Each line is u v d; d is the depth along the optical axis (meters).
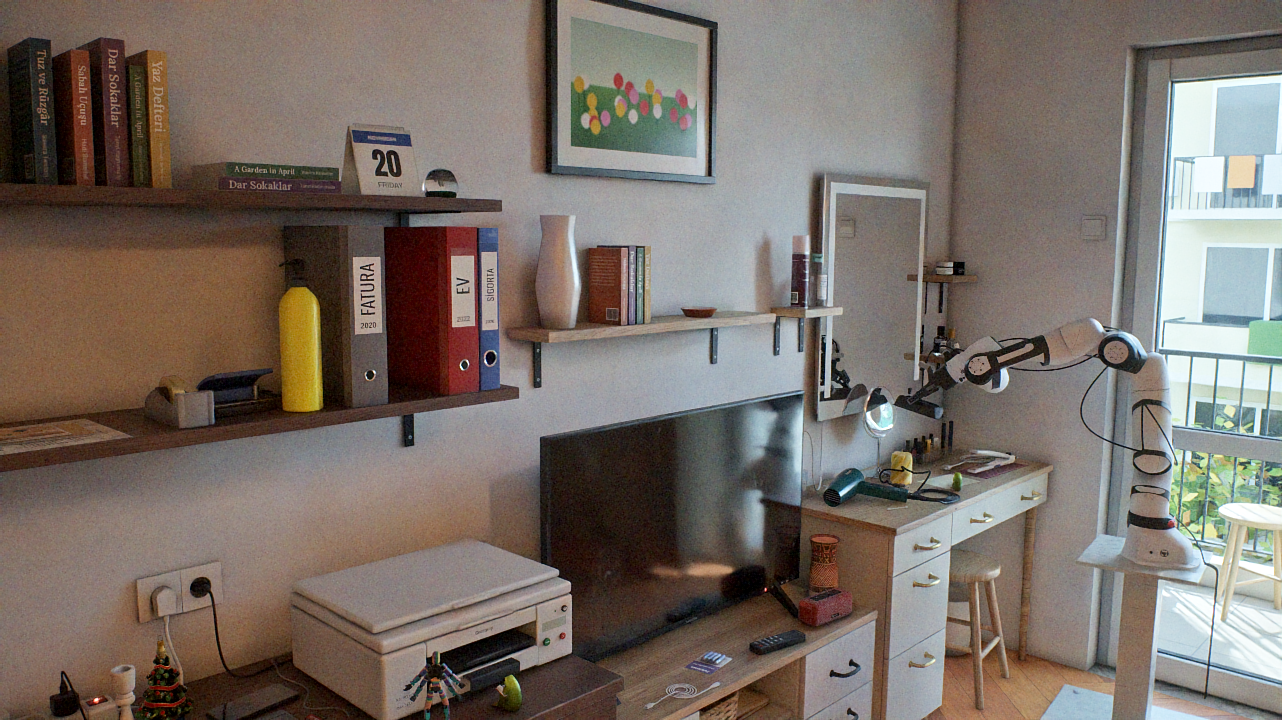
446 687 1.722
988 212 3.707
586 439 2.218
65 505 1.648
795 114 3.030
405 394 1.889
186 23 1.717
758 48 2.871
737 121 2.833
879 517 2.894
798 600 2.883
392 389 1.949
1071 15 3.428
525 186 2.300
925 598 2.977
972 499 3.121
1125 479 3.515
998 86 3.635
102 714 1.610
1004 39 3.603
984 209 3.717
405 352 1.971
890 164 3.458
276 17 1.834
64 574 1.656
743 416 2.625
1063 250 3.523
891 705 2.887
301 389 1.682
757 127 2.901
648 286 2.430
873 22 3.299
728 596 2.652
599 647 2.310
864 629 2.770
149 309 1.720
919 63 3.541
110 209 1.658
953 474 3.427
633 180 2.553
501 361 2.298
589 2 2.371
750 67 2.853
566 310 2.262
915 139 3.567
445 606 1.750
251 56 1.807
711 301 2.823
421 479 2.167
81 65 1.447
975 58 3.687
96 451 1.426
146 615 1.753
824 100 3.134
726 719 2.449
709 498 2.554
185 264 1.758
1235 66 3.155
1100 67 3.377
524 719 1.686
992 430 3.771
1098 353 2.958
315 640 1.789
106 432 1.500
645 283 2.422
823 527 2.968
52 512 1.634
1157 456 2.859
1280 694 3.214
